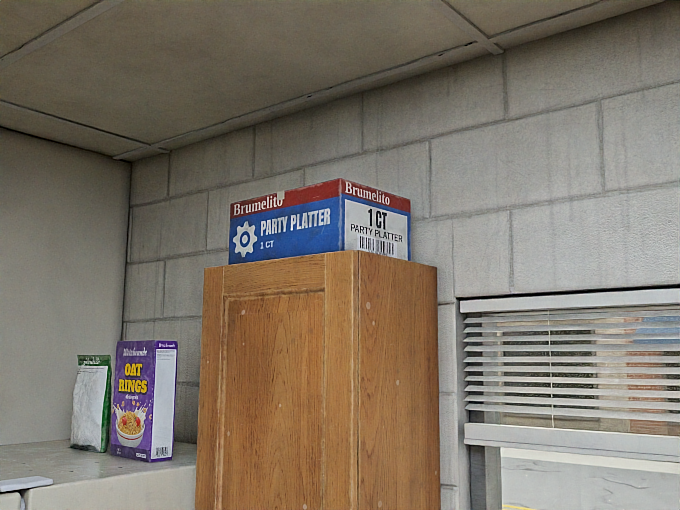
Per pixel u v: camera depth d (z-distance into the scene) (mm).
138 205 2370
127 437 1674
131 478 1438
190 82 1730
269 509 1375
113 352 2297
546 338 1411
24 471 1463
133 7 1365
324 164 1841
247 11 1377
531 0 1328
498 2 1336
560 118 1432
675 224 1263
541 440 1381
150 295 2253
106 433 1786
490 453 1522
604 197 1355
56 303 2154
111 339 2296
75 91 1793
